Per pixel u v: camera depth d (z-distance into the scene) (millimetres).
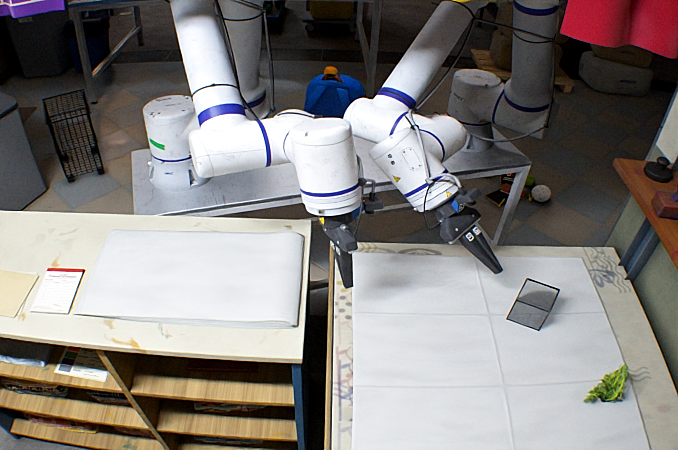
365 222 2576
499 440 880
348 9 4454
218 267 1137
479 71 1785
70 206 2587
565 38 3707
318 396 1811
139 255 1154
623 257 1237
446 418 920
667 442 850
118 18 5129
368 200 989
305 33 4660
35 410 1325
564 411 926
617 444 857
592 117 3618
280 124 964
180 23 1006
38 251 1166
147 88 3688
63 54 3880
